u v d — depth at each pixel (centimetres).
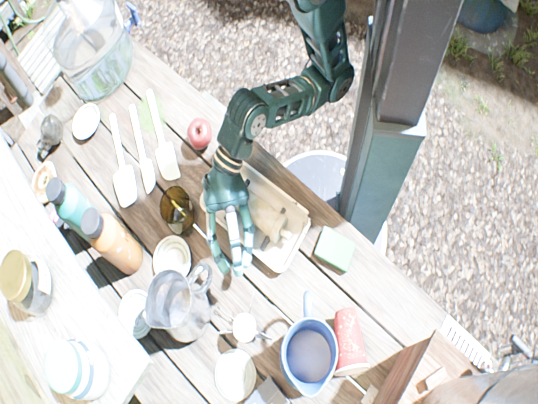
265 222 89.1
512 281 158.4
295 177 98.1
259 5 221.2
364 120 85.4
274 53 208.7
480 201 172.5
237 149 73.9
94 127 106.2
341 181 155.6
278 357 85.2
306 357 84.0
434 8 47.4
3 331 47.9
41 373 47.3
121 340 48.2
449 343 60.3
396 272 88.4
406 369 66.9
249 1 223.0
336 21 67.7
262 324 87.8
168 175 100.6
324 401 81.1
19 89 138.9
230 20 219.4
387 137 72.7
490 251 164.4
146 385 85.3
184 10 226.0
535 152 177.0
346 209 118.4
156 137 105.5
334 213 94.3
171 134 105.3
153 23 225.5
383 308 86.1
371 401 79.6
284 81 82.7
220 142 75.6
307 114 86.1
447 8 46.8
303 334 85.7
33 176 106.4
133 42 117.7
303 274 90.5
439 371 57.1
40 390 46.8
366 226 110.9
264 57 208.4
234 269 77.7
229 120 74.4
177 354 87.2
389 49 59.1
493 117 185.6
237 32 215.9
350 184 111.2
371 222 108.1
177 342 88.1
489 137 182.3
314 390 66.8
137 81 112.4
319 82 84.3
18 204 56.2
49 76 149.9
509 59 196.7
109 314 49.4
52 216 99.3
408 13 49.3
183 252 93.7
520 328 150.9
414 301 85.8
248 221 82.5
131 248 87.9
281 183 97.9
